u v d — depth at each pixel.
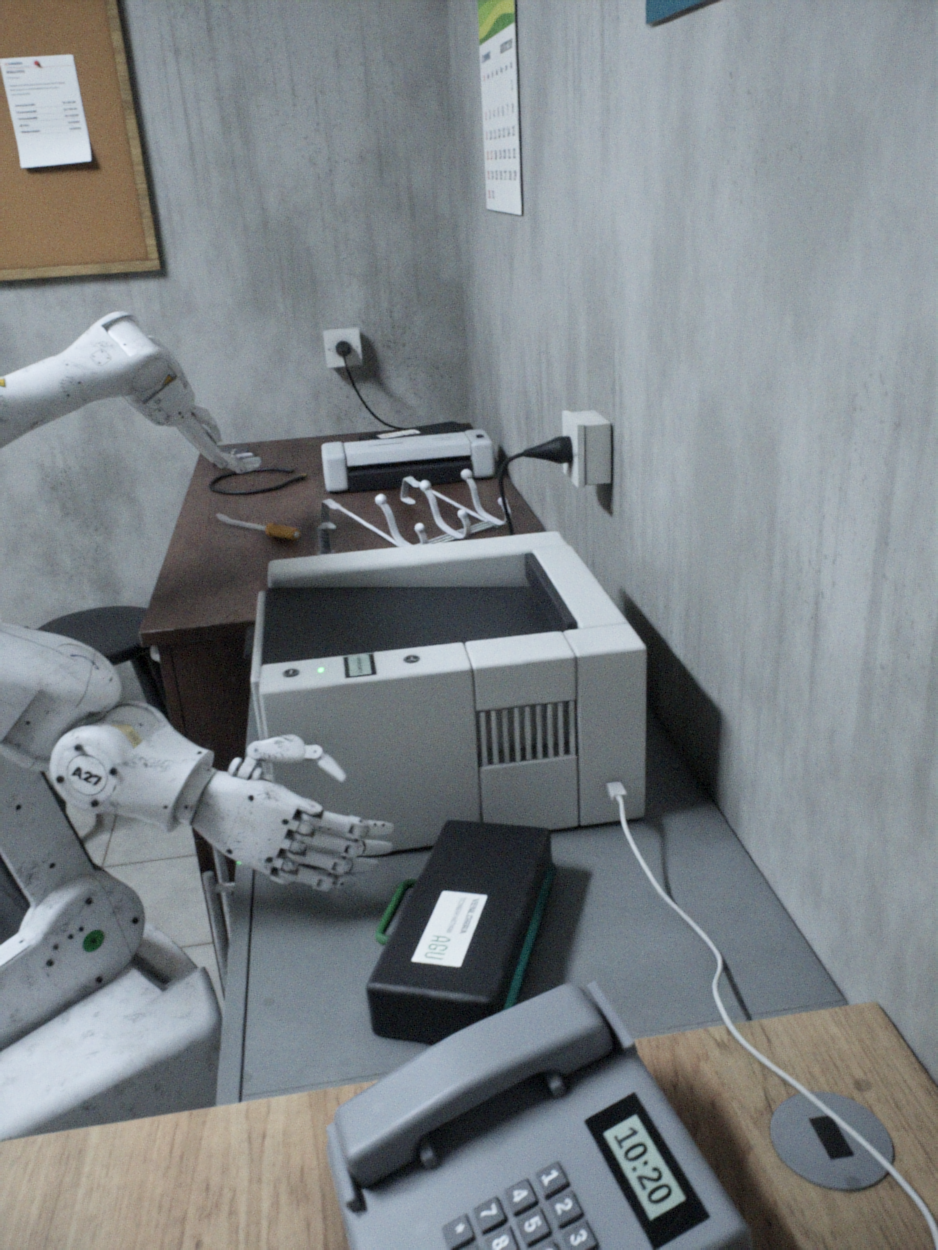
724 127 0.915
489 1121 0.665
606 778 1.075
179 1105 1.317
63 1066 1.267
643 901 0.986
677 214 1.051
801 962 0.902
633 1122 0.631
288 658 1.087
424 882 0.946
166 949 1.534
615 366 1.328
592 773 1.070
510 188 1.825
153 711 0.977
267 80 2.323
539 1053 0.656
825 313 0.772
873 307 0.706
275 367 2.557
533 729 1.069
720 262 0.956
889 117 0.662
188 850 2.316
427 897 0.926
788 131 0.798
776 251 0.841
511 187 1.816
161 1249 0.650
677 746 1.246
